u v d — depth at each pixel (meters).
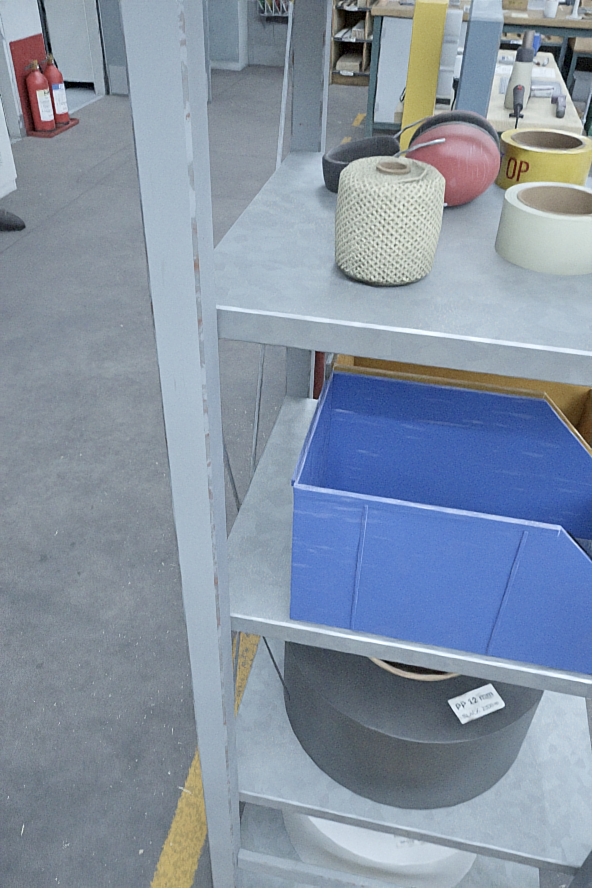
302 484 0.714
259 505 0.945
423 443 0.870
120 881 1.364
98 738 1.591
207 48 6.053
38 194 4.354
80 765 1.541
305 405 1.133
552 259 0.631
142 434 2.479
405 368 1.071
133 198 4.351
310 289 0.599
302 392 1.148
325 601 0.766
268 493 0.965
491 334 0.547
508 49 7.250
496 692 0.979
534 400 0.804
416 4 2.216
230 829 1.035
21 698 1.663
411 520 0.672
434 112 2.543
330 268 0.634
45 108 5.250
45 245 3.745
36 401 2.616
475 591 0.711
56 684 1.695
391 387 0.832
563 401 1.051
